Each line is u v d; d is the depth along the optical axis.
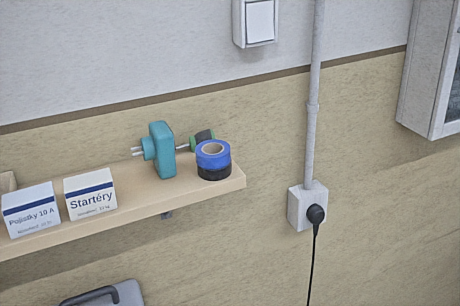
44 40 0.611
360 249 1.140
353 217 1.073
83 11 0.618
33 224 0.570
